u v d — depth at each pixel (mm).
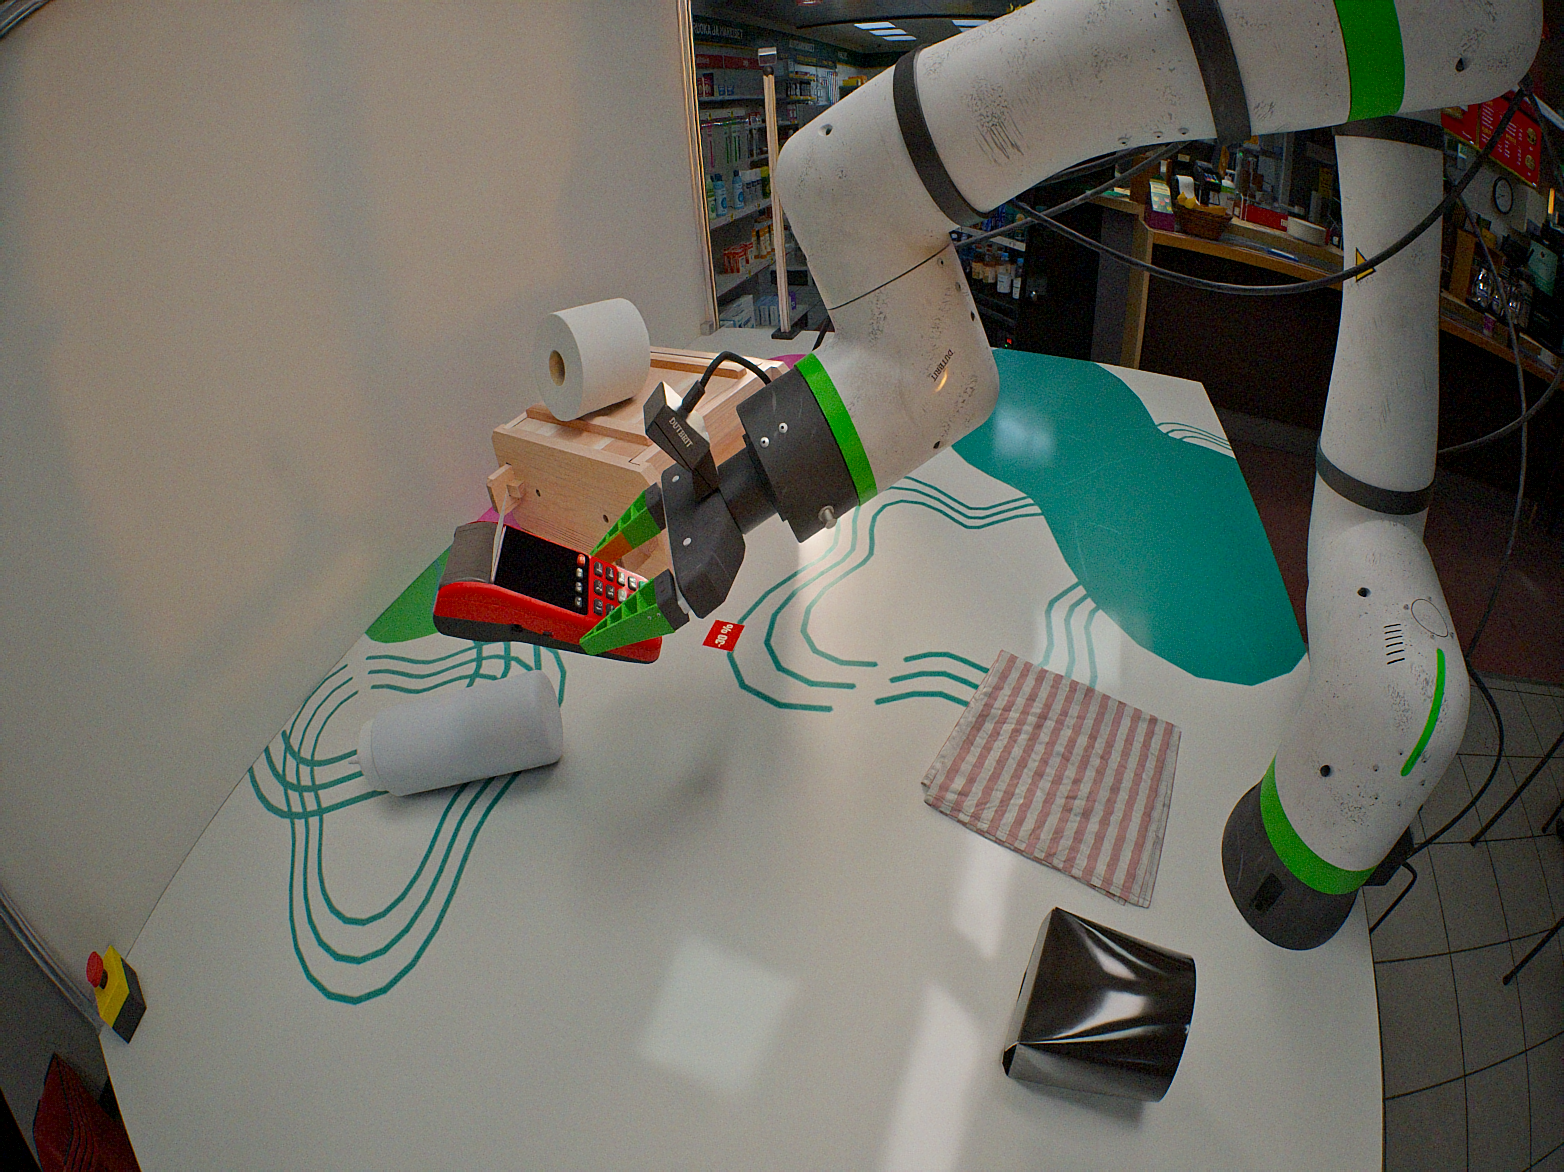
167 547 377
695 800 526
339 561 655
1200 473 911
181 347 365
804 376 404
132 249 261
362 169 574
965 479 921
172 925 298
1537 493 1786
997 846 476
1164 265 2333
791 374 416
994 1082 331
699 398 397
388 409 712
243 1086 220
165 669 373
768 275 5235
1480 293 1619
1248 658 600
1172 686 585
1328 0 145
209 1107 179
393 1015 335
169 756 368
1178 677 594
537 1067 332
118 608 302
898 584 744
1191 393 1163
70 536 226
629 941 421
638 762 558
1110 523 816
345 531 662
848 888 458
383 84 560
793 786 536
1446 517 2000
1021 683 606
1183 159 2409
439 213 729
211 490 439
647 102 1148
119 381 281
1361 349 342
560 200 979
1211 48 195
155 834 327
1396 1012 695
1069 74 250
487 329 879
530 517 805
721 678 641
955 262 395
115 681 293
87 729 240
